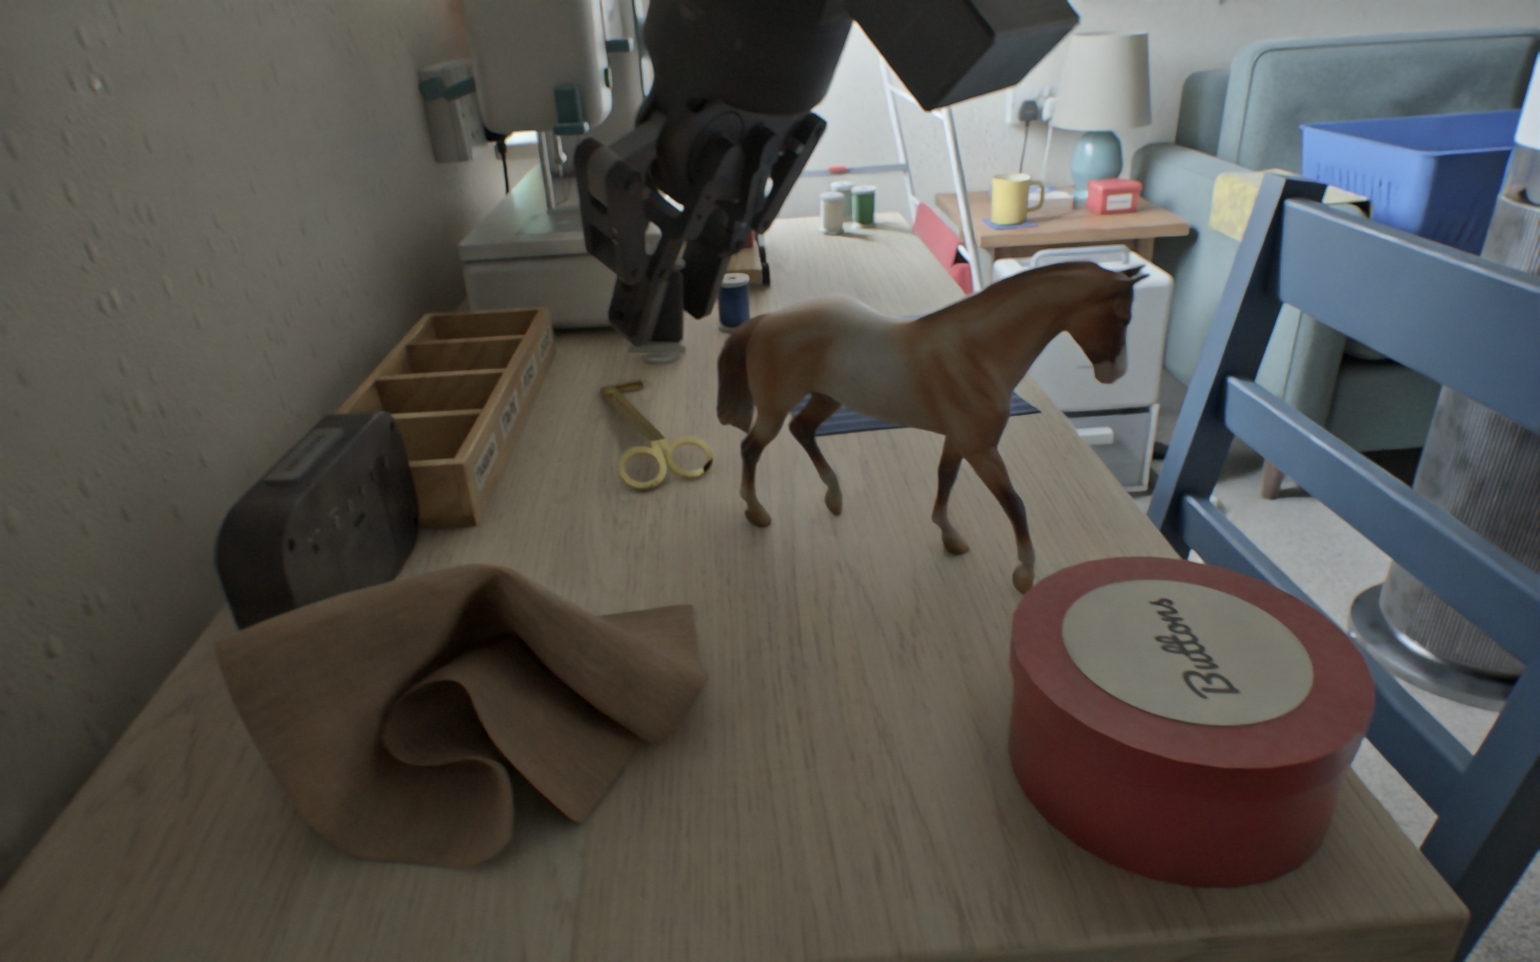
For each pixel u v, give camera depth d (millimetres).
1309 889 300
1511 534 1311
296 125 636
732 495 550
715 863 320
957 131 2364
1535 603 462
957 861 316
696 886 313
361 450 455
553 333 828
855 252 1017
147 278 462
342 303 691
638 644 367
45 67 402
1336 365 1770
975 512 518
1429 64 2052
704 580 473
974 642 418
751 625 438
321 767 326
